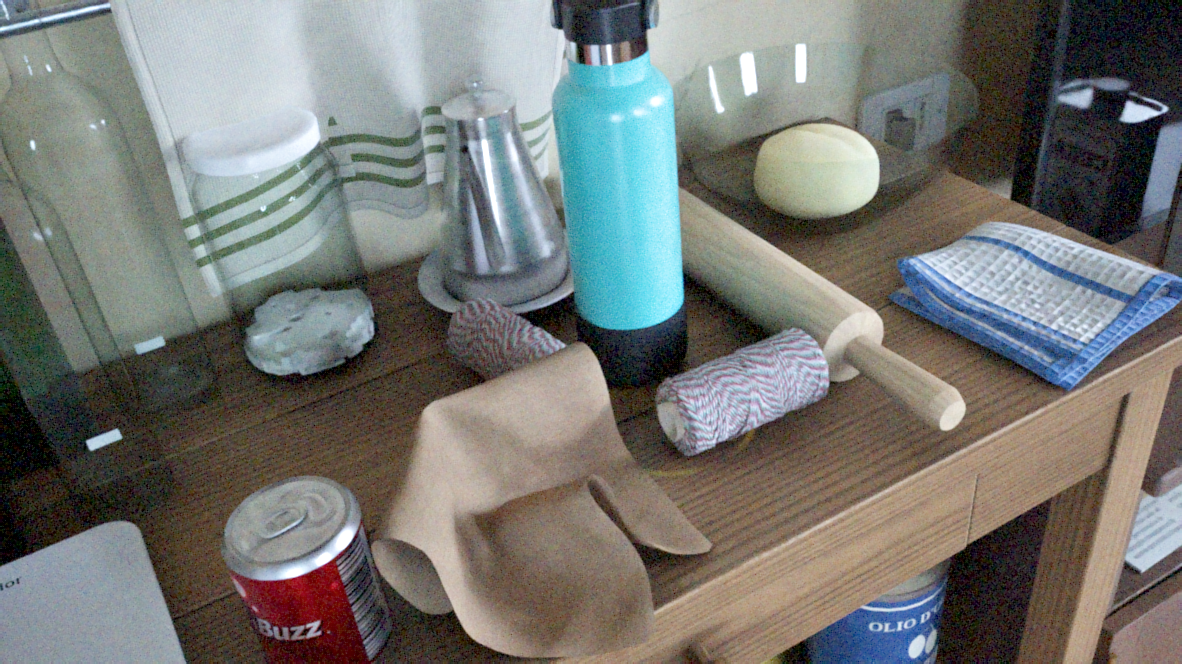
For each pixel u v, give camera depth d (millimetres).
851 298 676
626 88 591
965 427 639
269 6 671
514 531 575
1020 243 755
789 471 622
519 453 607
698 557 572
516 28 771
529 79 799
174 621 571
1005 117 1194
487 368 688
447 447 587
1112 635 996
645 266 647
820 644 1078
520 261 761
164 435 709
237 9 658
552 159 917
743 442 646
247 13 663
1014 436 644
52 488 674
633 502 610
